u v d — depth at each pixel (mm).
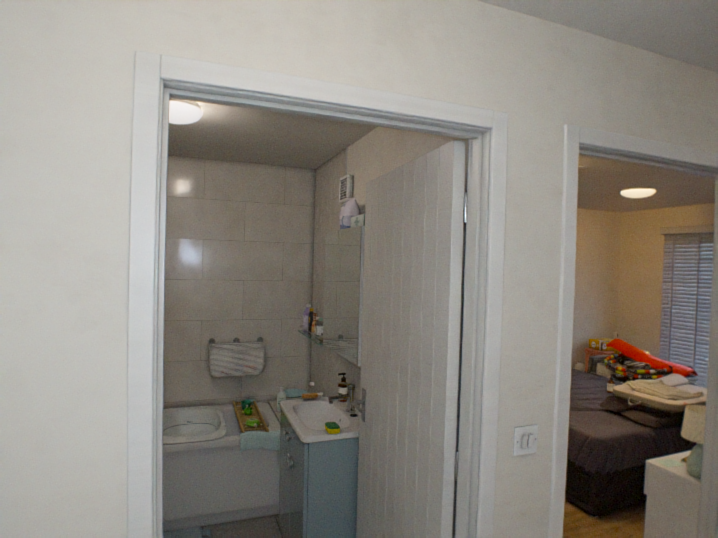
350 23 1119
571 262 1372
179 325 3320
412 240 1627
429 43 1198
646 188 3937
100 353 943
